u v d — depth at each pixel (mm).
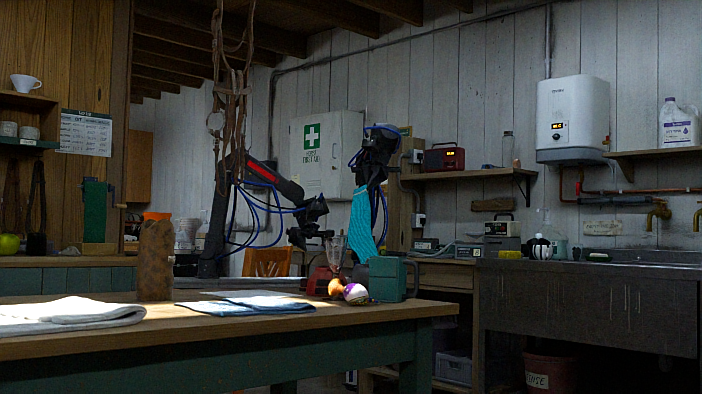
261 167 2185
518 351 3665
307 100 5135
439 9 4217
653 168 3186
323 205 2185
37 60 3304
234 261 5750
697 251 3022
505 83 3825
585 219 3423
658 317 2541
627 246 3256
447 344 3632
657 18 3213
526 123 3709
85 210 3189
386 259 1823
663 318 2527
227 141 1919
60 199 3370
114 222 3568
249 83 5727
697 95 3060
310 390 4115
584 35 3484
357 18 4445
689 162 3068
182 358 1297
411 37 4340
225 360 1367
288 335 1486
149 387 1246
